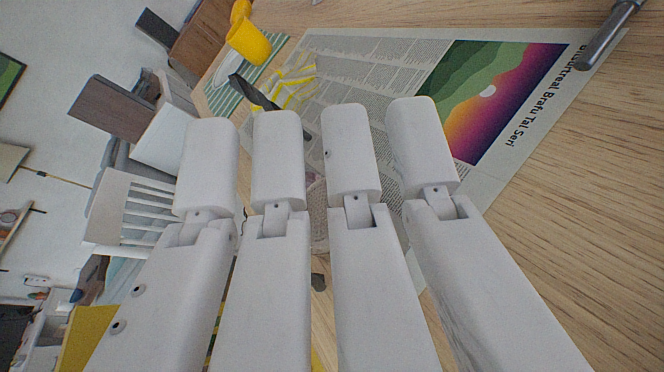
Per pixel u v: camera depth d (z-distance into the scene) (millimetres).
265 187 65
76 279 3146
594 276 168
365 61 417
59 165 2546
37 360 2429
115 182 871
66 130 2448
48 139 2415
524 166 218
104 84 1204
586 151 196
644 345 145
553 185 200
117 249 675
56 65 2215
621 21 204
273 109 364
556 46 240
